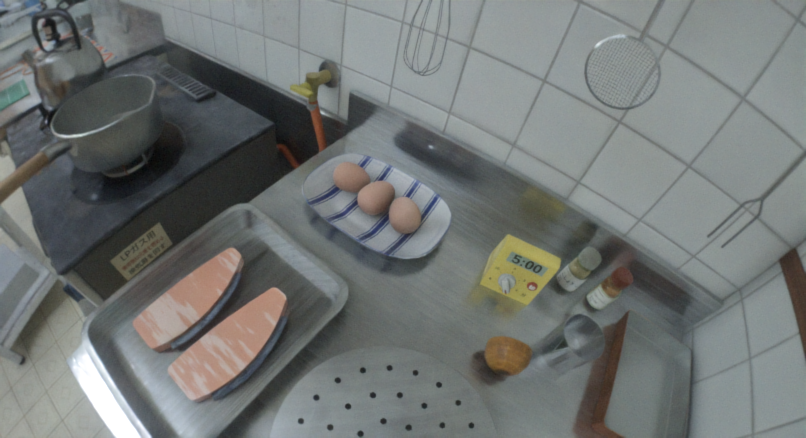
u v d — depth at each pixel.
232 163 0.545
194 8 0.604
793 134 0.231
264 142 0.594
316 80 0.503
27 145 0.410
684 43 0.258
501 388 0.357
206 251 0.378
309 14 0.477
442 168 0.536
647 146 0.349
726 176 0.308
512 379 0.366
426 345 0.376
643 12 0.263
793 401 0.195
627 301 0.480
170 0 0.630
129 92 0.444
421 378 0.302
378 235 0.458
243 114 0.589
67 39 0.407
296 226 0.445
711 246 0.367
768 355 0.262
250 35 0.574
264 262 0.395
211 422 0.262
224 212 0.390
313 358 0.337
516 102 0.411
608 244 0.454
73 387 0.744
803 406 0.180
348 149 0.574
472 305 0.424
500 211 0.529
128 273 0.427
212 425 0.260
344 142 0.585
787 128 0.233
